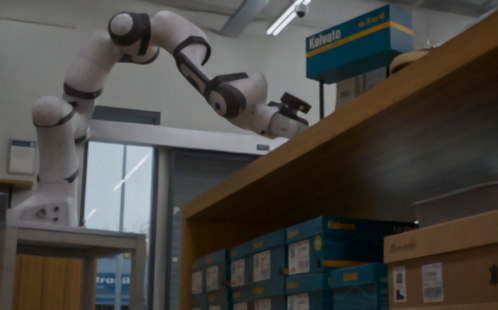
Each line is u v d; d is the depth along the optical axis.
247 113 2.138
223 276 2.257
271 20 8.373
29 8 7.565
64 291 4.865
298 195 2.212
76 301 4.872
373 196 2.215
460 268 1.168
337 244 1.655
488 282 1.102
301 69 8.447
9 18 7.439
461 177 1.950
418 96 1.314
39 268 4.842
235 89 2.043
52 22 7.570
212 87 2.054
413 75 1.301
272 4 8.327
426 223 1.301
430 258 1.249
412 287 1.293
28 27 7.519
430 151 1.689
